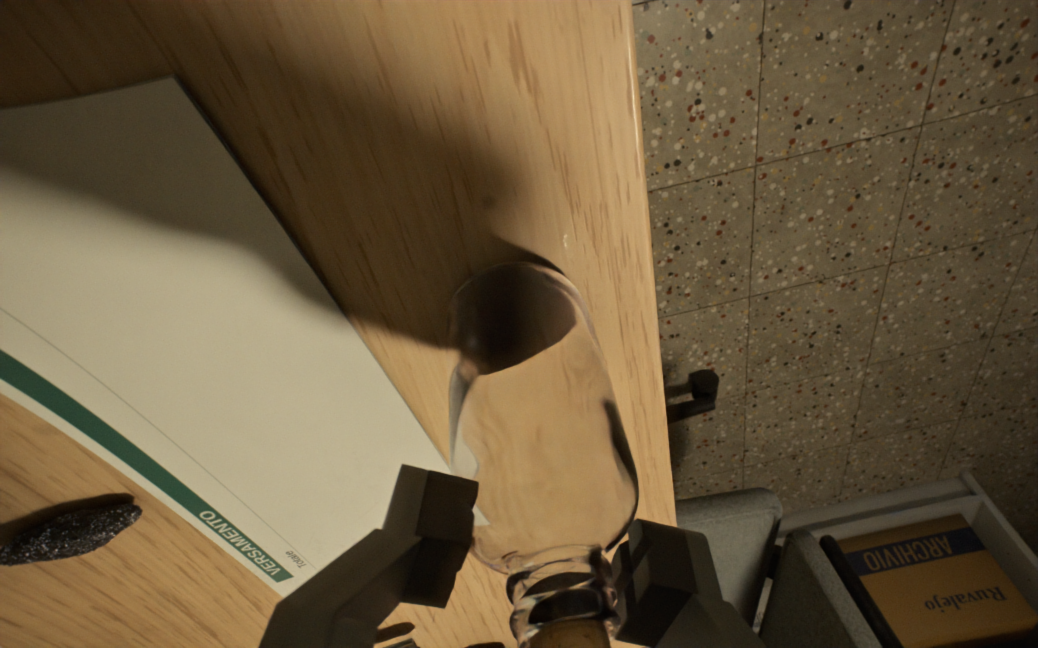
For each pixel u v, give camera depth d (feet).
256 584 0.818
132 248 0.504
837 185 3.485
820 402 4.676
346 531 0.775
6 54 0.424
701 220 3.478
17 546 0.666
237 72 0.440
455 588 0.907
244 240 0.512
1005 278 4.160
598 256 0.582
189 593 0.805
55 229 0.488
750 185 3.390
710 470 5.005
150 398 0.600
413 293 0.575
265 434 0.653
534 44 0.457
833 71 3.071
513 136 0.497
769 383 4.447
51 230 0.488
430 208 0.524
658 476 0.818
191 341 0.567
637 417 0.737
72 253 0.501
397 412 0.661
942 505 5.396
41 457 0.628
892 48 3.053
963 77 3.213
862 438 5.052
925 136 3.386
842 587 2.503
